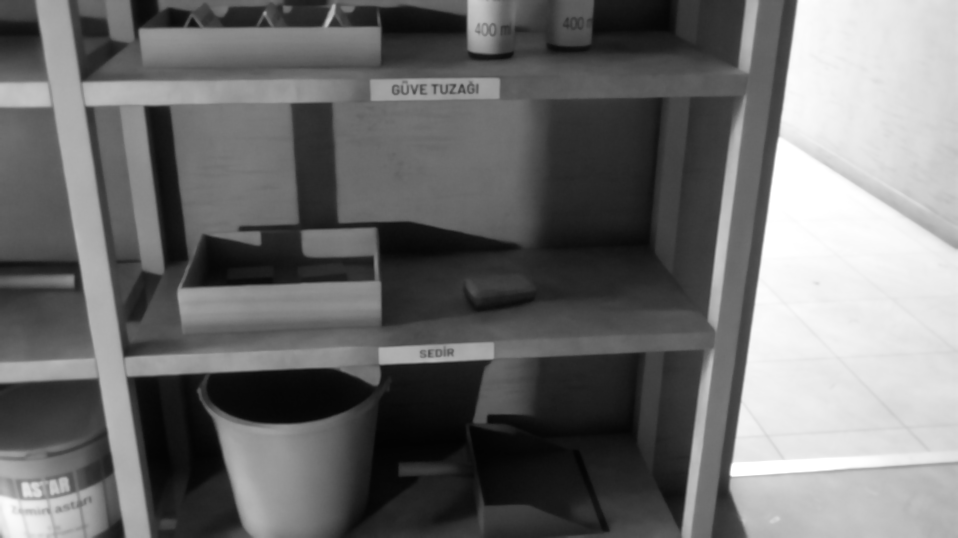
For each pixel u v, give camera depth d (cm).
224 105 147.4
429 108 151.4
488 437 171.2
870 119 364.2
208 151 149.9
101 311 122.3
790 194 364.2
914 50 333.6
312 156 152.3
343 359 129.2
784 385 229.2
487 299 139.6
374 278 148.2
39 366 124.3
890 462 199.3
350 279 147.7
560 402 176.4
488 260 157.6
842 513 183.8
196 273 139.3
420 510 157.9
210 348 127.9
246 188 153.0
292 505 143.9
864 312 267.6
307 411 164.7
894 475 195.6
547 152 156.7
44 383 153.4
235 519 155.2
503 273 152.6
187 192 152.1
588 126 155.8
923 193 331.4
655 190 160.2
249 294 130.3
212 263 150.2
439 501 160.2
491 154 155.7
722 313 133.5
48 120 145.1
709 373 137.6
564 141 156.3
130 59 123.6
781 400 222.7
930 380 232.3
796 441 206.8
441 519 155.8
